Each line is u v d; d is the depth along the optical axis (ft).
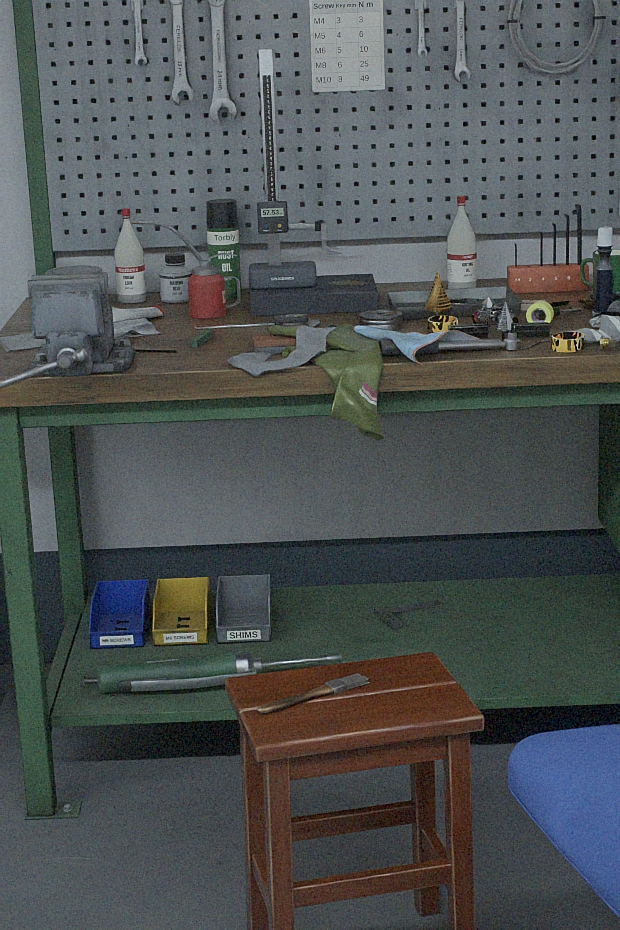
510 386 9.129
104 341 9.042
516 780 6.935
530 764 6.901
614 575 11.922
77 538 11.637
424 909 8.760
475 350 9.300
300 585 12.122
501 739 10.762
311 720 7.767
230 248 10.952
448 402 9.298
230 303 10.913
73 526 11.611
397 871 7.965
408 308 10.153
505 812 9.831
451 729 7.729
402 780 10.268
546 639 10.836
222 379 9.083
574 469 11.903
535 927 8.643
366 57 10.893
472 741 10.750
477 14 10.829
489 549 12.068
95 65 10.877
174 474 11.857
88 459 11.812
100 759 10.701
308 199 11.158
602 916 8.720
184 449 11.804
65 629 11.509
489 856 9.351
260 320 10.337
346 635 11.029
